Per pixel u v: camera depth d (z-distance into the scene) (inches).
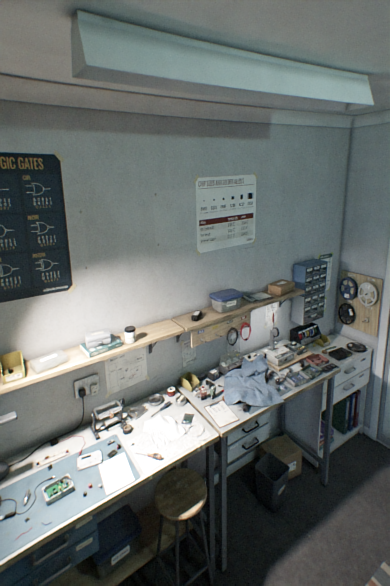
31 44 49.55
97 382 86.93
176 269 95.20
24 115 68.92
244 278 110.96
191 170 92.48
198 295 101.29
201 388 94.05
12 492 69.51
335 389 122.27
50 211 74.43
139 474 71.96
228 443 86.15
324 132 120.43
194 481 84.94
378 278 127.20
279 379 100.97
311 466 125.82
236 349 114.61
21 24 43.48
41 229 74.06
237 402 92.71
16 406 77.64
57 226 75.73
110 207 81.61
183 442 79.81
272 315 111.85
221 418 86.78
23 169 70.33
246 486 118.40
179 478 85.91
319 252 131.02
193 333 92.10
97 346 79.34
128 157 82.04
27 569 61.45
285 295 112.05
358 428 138.45
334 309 143.55
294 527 105.03
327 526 105.25
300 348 115.52
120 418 87.45
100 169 78.83
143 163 84.41
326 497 114.21
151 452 77.38
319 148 120.44
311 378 102.26
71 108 73.39
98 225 80.73
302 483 119.22
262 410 89.69
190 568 95.17
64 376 82.54
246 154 102.37
